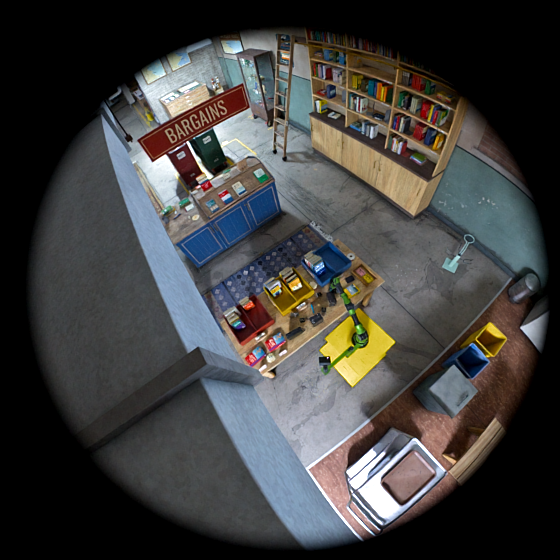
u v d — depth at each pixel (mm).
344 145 3988
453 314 2994
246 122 5976
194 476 211
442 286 3188
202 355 244
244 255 3978
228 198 3353
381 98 2870
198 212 3451
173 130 1531
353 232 3827
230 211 3459
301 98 4605
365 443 2533
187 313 366
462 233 3438
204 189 3336
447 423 2458
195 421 236
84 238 405
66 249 403
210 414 237
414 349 2897
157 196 5151
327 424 2692
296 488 270
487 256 3254
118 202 433
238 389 349
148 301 313
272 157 5053
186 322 334
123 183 508
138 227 410
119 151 738
